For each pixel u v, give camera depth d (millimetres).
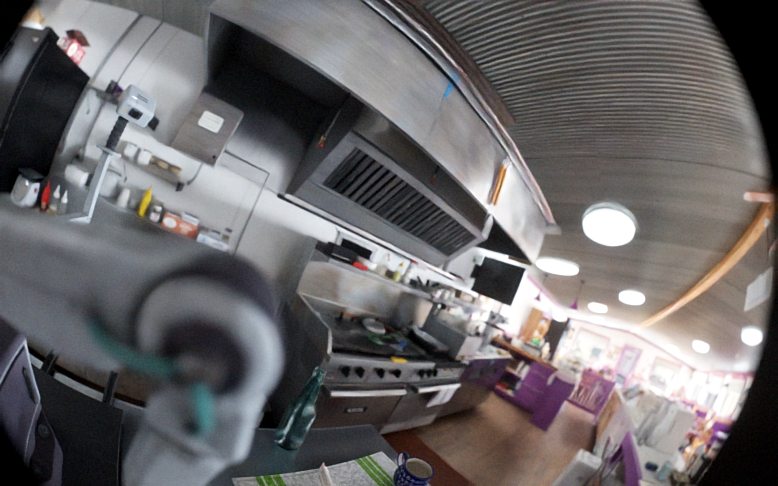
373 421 1537
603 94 731
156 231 1215
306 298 1743
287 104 1778
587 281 3556
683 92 319
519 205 1847
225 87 1489
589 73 690
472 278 3586
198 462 88
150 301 73
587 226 1819
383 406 1548
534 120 1202
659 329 3694
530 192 1937
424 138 1179
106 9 585
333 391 1214
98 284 65
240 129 1640
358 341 1557
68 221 71
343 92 1647
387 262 2638
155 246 89
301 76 1576
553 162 1459
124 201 1265
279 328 98
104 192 1028
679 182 725
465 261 3391
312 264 1755
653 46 298
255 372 88
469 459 1720
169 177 1245
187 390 75
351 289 1972
